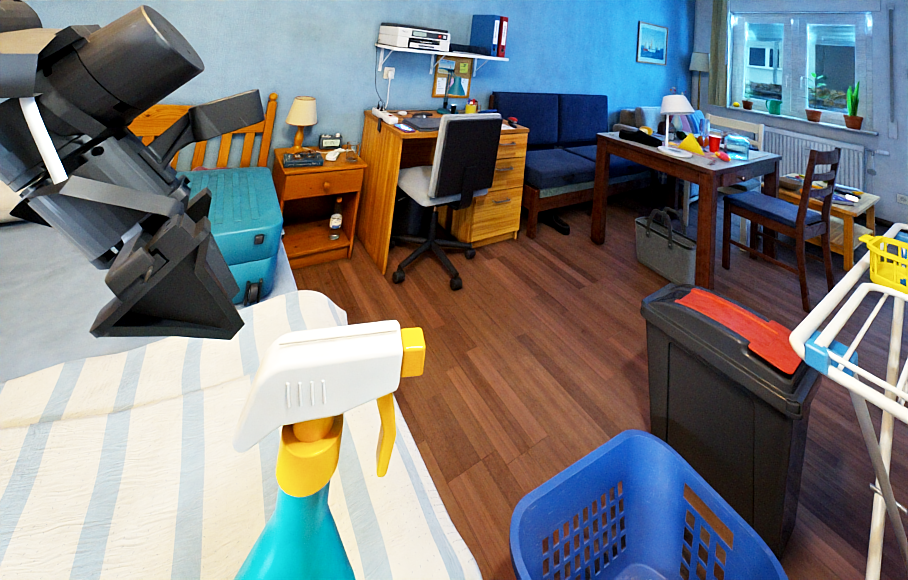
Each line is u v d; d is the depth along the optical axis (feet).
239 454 2.041
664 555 3.069
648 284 7.075
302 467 0.611
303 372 0.635
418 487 2.054
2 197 4.168
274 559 0.602
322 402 0.638
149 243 0.731
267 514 1.808
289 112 7.015
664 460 3.257
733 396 3.545
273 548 0.610
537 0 11.430
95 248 0.723
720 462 3.570
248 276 3.534
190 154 6.457
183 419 2.180
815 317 1.990
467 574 1.768
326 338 0.682
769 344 3.583
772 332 3.755
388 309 5.622
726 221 8.078
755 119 14.854
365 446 2.144
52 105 0.702
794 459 3.310
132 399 2.358
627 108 14.012
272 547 0.611
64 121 0.714
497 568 2.975
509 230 7.988
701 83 16.650
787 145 13.624
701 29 17.003
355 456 2.085
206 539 1.697
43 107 0.700
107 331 0.640
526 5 11.157
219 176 4.610
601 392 4.660
